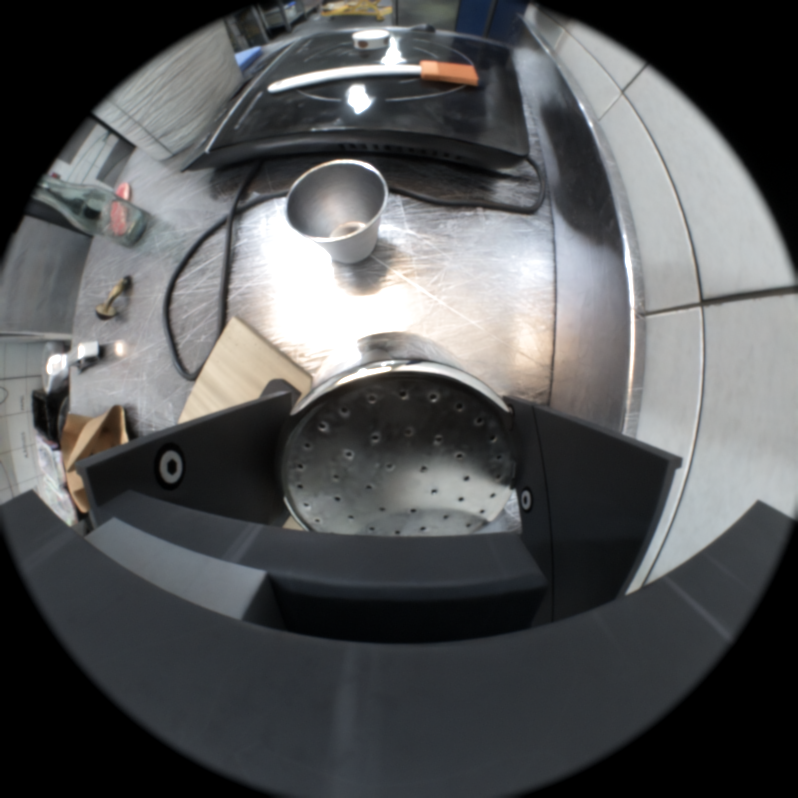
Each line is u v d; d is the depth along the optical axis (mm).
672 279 98
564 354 207
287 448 69
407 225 216
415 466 74
